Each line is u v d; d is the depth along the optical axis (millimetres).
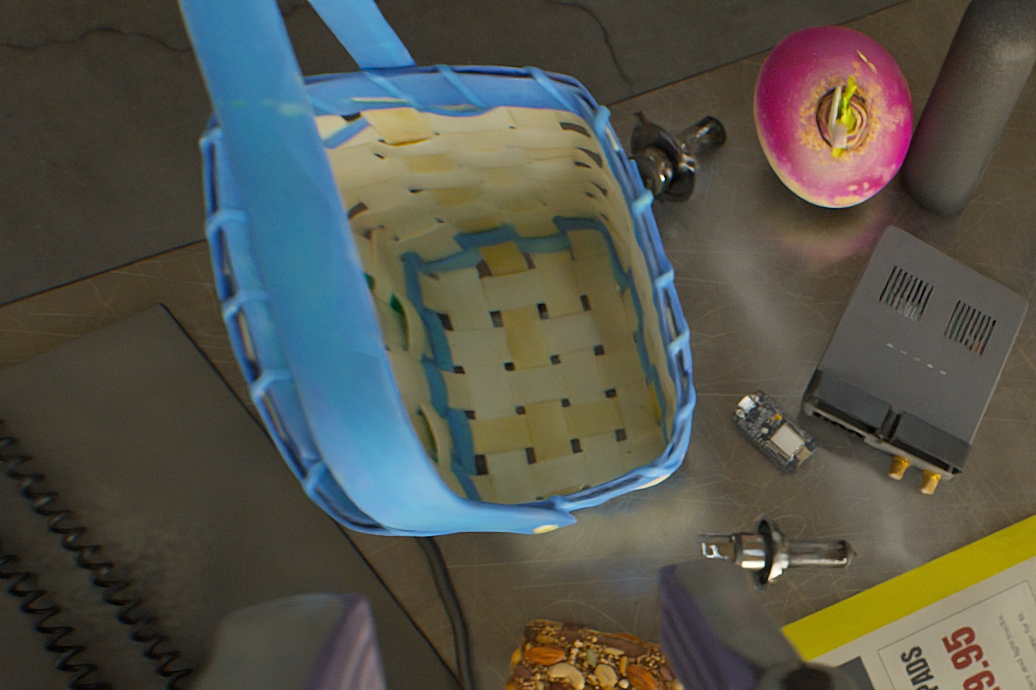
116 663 336
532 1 1407
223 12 173
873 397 395
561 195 356
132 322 352
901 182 462
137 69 1236
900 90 394
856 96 381
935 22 481
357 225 334
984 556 445
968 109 373
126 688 336
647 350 384
